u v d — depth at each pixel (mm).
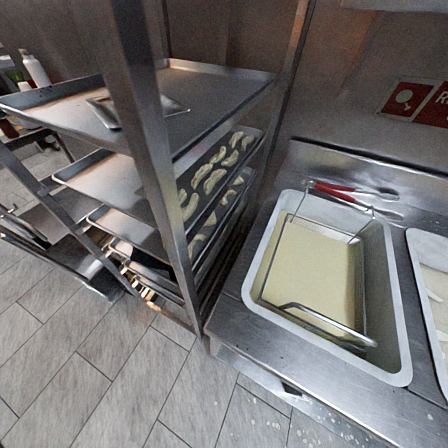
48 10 815
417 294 441
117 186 467
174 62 628
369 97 538
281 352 359
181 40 658
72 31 831
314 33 502
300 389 327
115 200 433
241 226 1024
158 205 199
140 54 109
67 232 1365
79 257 1019
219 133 301
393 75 489
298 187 696
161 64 618
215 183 486
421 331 390
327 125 631
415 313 413
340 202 648
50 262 731
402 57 462
